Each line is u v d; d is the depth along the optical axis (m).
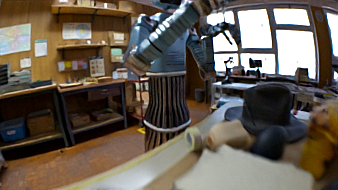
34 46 1.651
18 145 1.149
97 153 1.503
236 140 0.241
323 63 0.992
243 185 0.126
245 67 2.692
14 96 1.118
